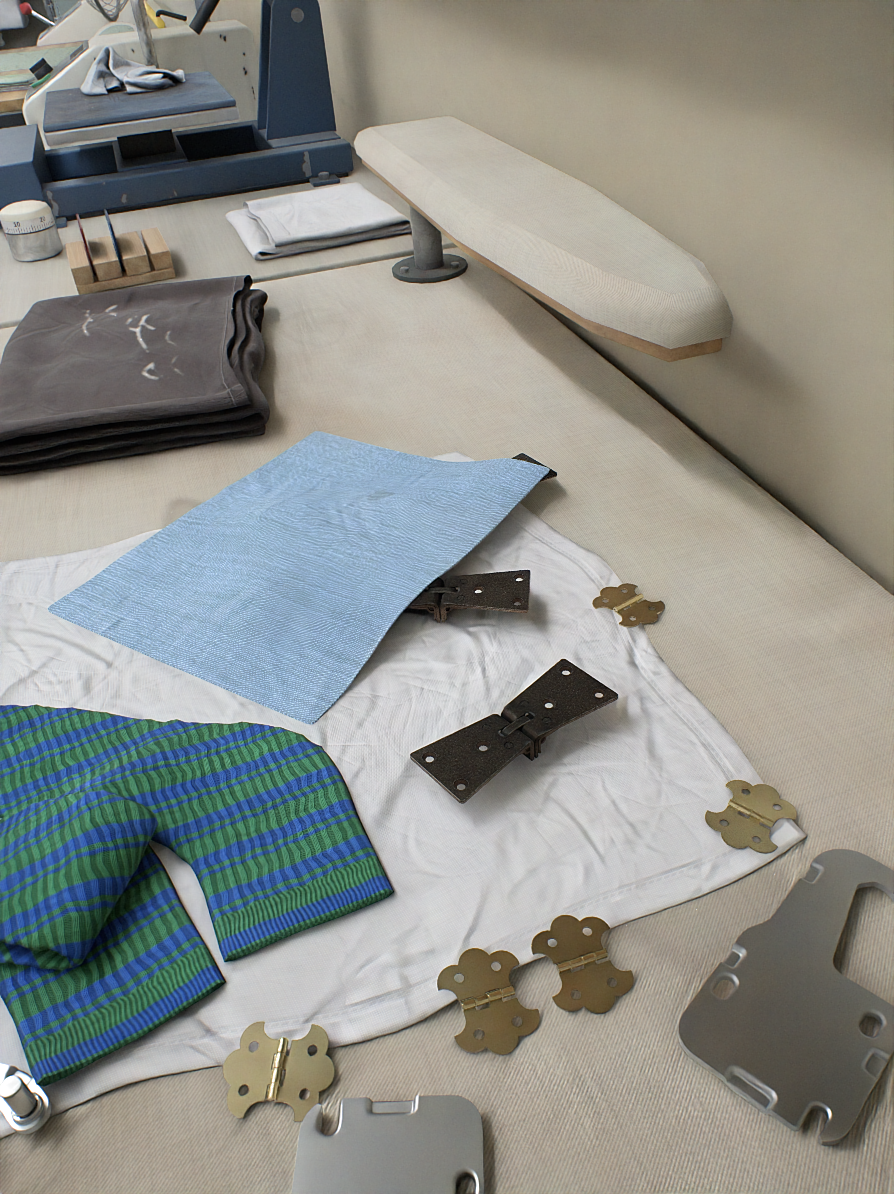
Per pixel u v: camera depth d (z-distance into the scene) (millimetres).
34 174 1307
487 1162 322
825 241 559
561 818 436
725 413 712
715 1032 346
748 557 587
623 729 477
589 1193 312
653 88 696
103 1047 358
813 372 600
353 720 498
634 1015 359
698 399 745
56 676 545
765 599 553
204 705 516
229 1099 343
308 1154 324
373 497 656
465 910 400
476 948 378
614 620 547
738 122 610
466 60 1041
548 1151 324
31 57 2597
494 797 448
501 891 406
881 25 480
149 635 566
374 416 782
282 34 1393
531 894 405
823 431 605
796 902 386
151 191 1368
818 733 466
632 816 434
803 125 553
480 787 434
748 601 553
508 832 432
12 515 697
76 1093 351
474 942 387
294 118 1459
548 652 529
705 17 616
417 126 974
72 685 536
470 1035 355
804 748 459
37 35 7507
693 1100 333
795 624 533
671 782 448
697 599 558
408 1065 351
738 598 555
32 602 604
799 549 590
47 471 749
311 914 398
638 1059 346
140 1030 364
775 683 497
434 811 445
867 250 528
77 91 1494
